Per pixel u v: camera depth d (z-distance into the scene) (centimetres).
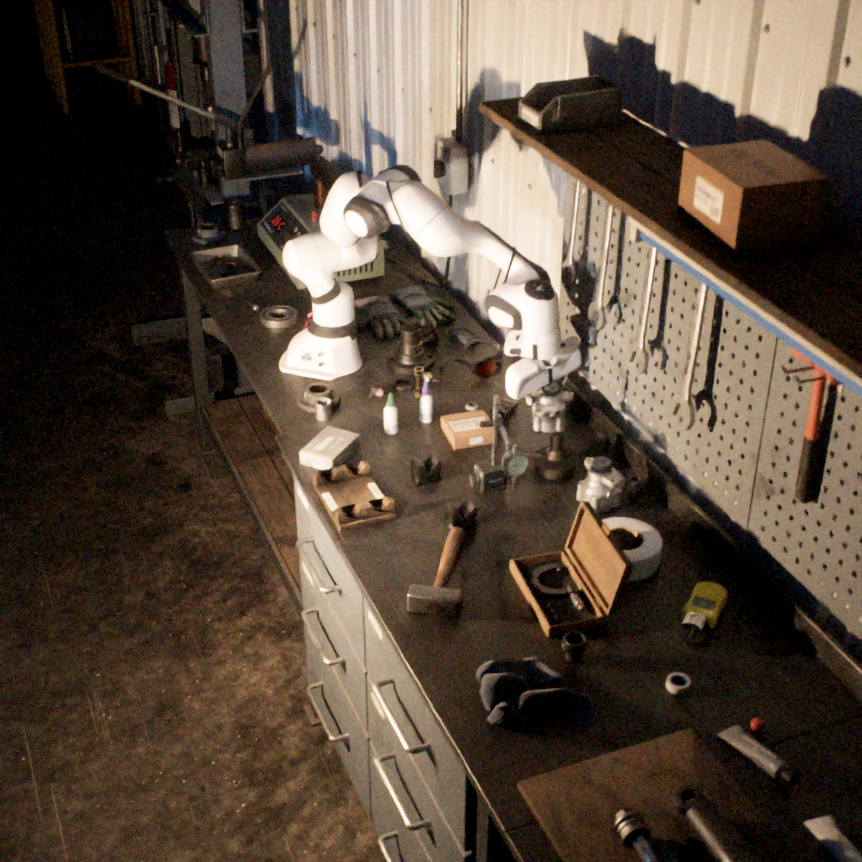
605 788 214.5
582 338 309.6
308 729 353.1
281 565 381.5
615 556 250.8
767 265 208.2
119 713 358.2
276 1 515.0
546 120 262.7
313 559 307.8
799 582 255.2
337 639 301.2
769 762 217.1
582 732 227.2
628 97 278.9
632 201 232.0
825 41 215.8
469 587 262.1
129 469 464.1
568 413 321.5
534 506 286.7
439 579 259.5
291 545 389.9
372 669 275.7
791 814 211.4
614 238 284.8
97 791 333.9
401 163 419.5
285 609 397.0
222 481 457.6
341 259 330.2
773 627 251.6
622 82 278.5
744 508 257.5
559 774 217.1
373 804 301.2
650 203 231.2
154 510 442.2
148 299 584.4
